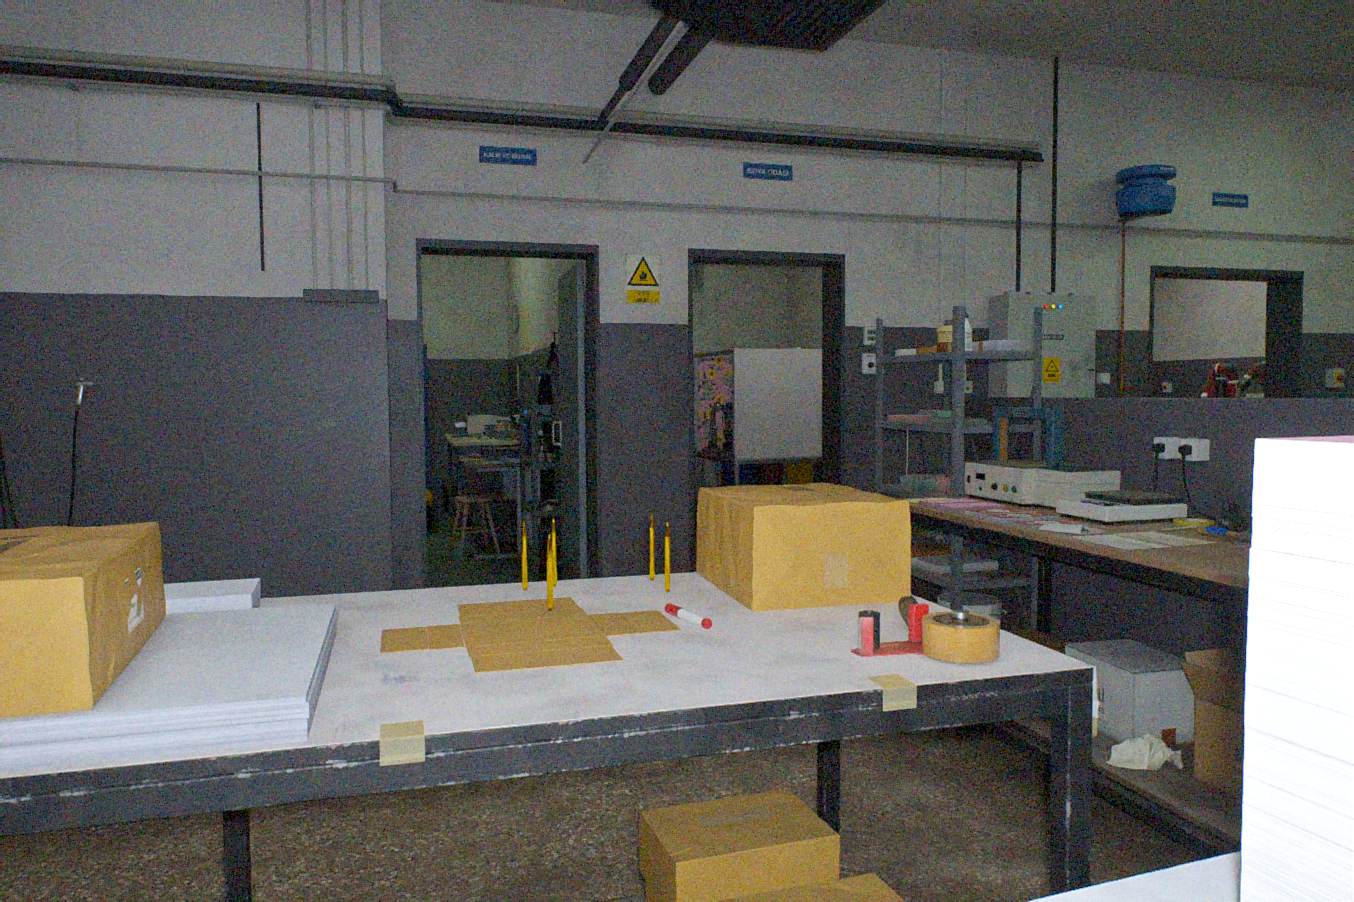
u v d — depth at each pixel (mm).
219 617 1462
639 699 1218
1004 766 3326
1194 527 2959
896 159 5724
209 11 4445
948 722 1288
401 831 2861
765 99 5478
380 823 2915
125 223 4390
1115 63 6046
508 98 5081
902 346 5794
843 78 5605
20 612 1014
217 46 4461
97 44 4325
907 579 1771
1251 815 511
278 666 1197
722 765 3350
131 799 1016
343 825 2903
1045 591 3989
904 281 5777
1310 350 6670
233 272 4525
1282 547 490
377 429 4739
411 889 2526
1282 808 494
